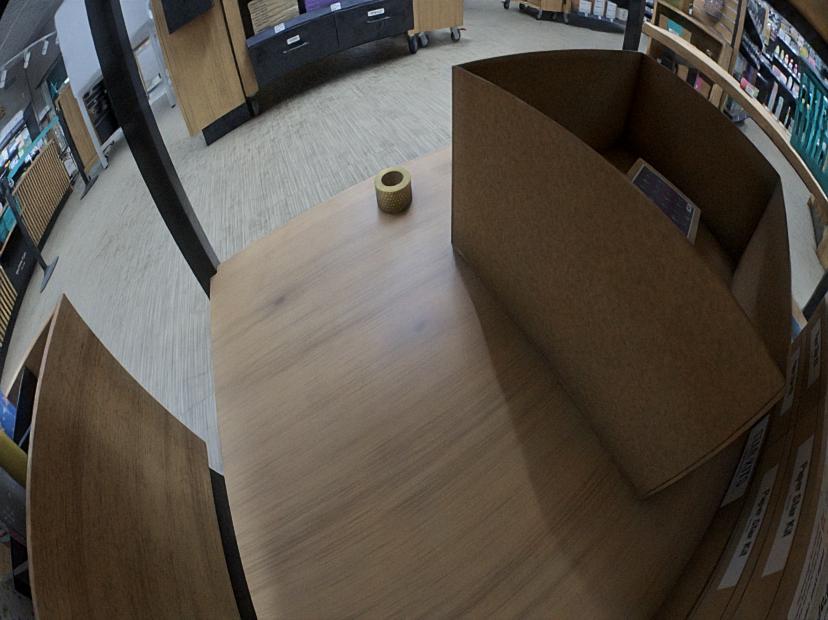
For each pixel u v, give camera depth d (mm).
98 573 104
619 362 201
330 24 1135
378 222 408
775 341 103
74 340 162
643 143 449
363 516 236
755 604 60
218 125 1209
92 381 182
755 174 249
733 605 81
